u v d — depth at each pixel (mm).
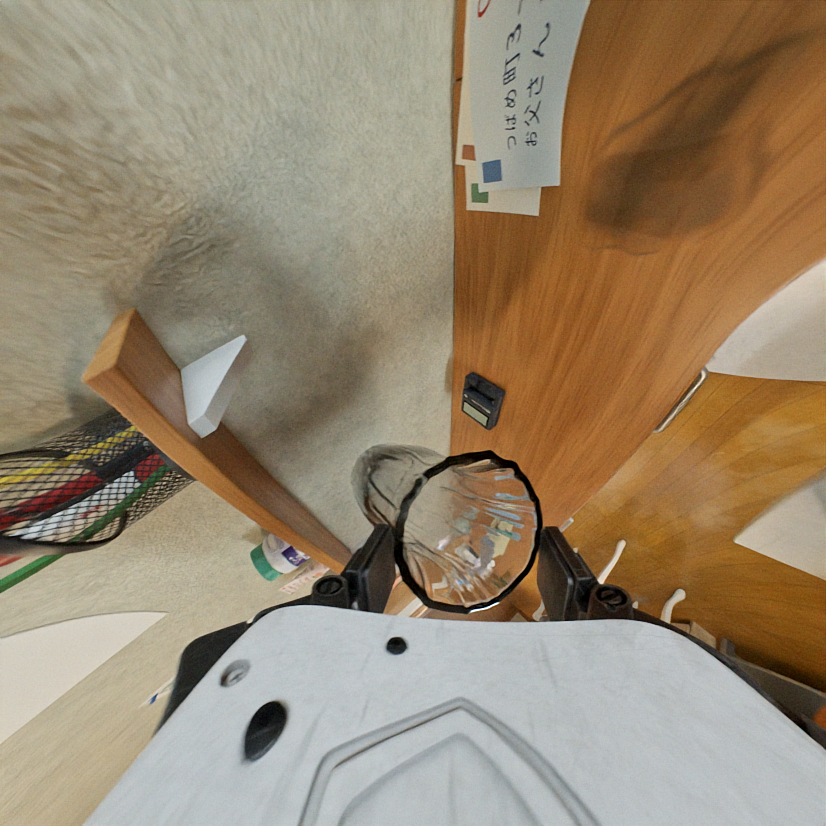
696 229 140
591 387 279
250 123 136
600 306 225
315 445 354
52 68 102
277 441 308
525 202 220
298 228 200
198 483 260
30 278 117
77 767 371
